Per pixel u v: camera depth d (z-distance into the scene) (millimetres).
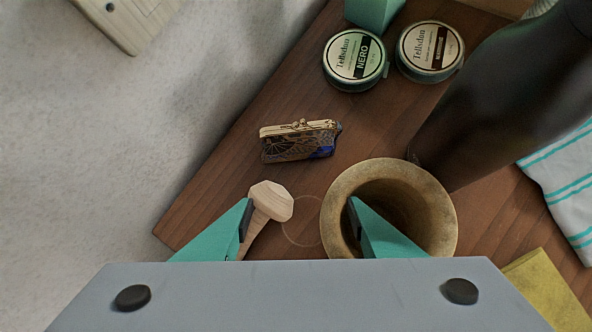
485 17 391
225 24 288
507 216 324
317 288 63
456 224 208
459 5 398
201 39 273
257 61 369
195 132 340
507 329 53
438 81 364
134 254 368
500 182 334
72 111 207
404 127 359
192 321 55
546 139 162
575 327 277
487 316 56
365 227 136
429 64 350
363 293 62
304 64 391
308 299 60
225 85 340
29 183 207
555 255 311
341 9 409
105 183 268
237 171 359
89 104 215
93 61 201
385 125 361
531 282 290
